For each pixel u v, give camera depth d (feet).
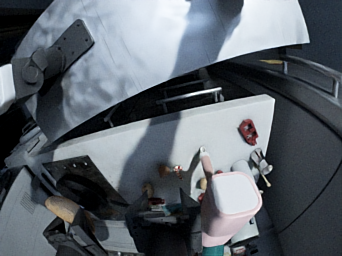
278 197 1.370
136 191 1.568
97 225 2.130
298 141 0.971
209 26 0.646
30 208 1.148
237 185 0.555
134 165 1.319
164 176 1.294
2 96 0.218
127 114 1.632
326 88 0.637
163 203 1.642
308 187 0.817
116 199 1.652
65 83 0.760
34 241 0.830
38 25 0.454
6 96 0.241
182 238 0.513
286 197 1.187
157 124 1.085
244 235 1.161
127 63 0.745
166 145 1.199
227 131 1.151
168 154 1.256
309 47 1.825
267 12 0.554
